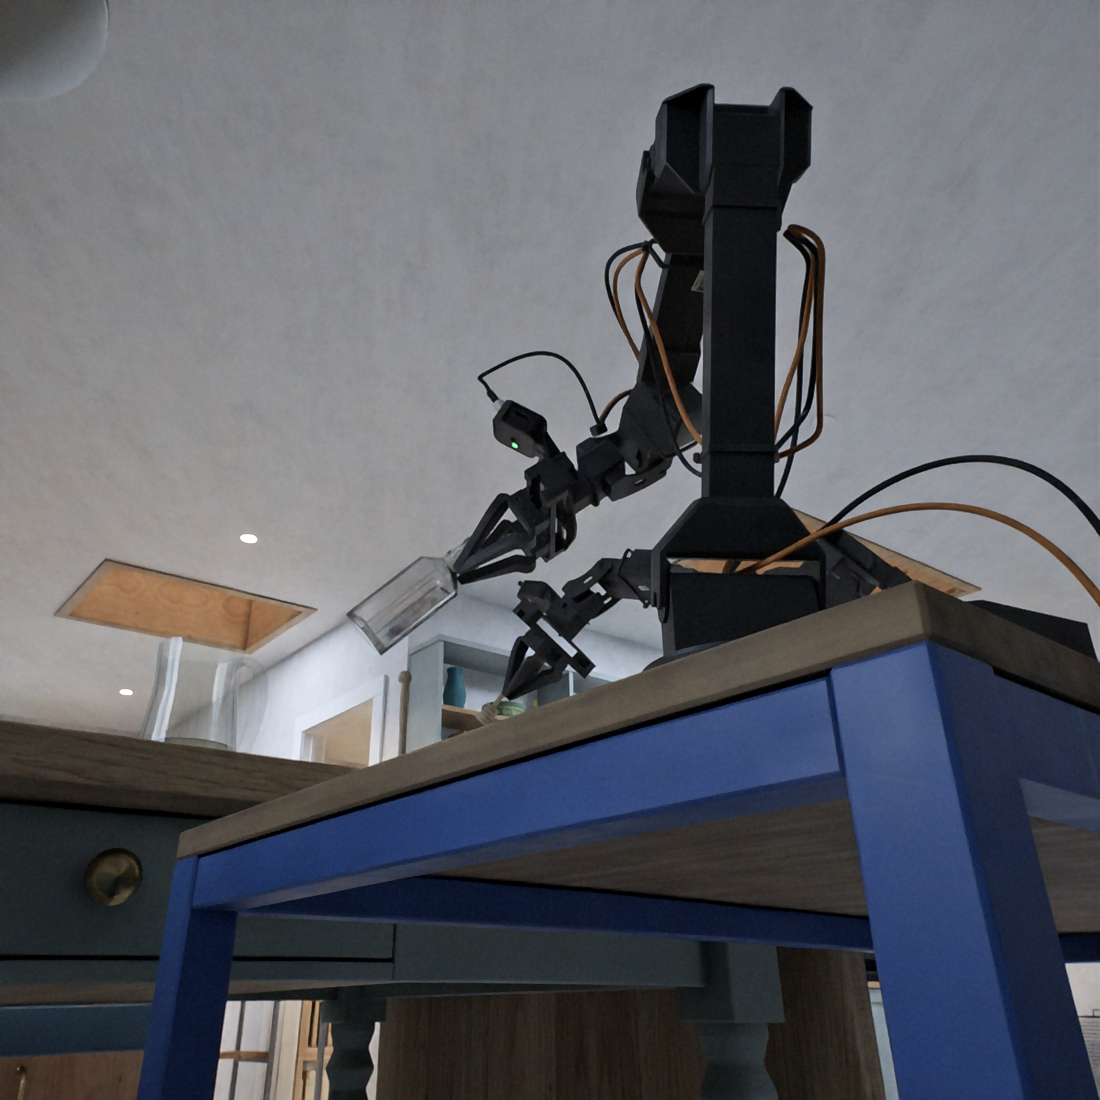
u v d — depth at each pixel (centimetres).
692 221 68.9
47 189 257.6
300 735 543.0
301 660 574.3
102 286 291.0
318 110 235.0
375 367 327.2
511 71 225.7
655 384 82.1
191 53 221.7
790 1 211.7
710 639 56.6
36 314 302.7
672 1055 109.5
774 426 59.3
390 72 225.8
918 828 22.5
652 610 530.0
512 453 378.5
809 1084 95.7
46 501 411.6
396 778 40.2
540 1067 125.7
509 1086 129.4
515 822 33.8
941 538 450.7
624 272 286.2
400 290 292.5
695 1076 106.4
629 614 535.1
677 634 56.6
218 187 256.5
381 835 40.2
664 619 58.4
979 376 335.8
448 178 253.7
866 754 24.0
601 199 260.6
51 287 291.6
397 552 459.9
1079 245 279.8
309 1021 504.4
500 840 34.2
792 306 301.0
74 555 459.8
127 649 578.3
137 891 64.9
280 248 276.5
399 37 218.0
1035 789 25.8
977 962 20.8
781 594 58.2
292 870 45.2
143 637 560.3
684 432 83.5
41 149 246.1
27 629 546.3
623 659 564.7
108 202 261.4
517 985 118.3
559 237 273.0
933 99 234.6
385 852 39.6
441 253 278.4
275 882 46.2
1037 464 390.4
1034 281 292.9
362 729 749.2
